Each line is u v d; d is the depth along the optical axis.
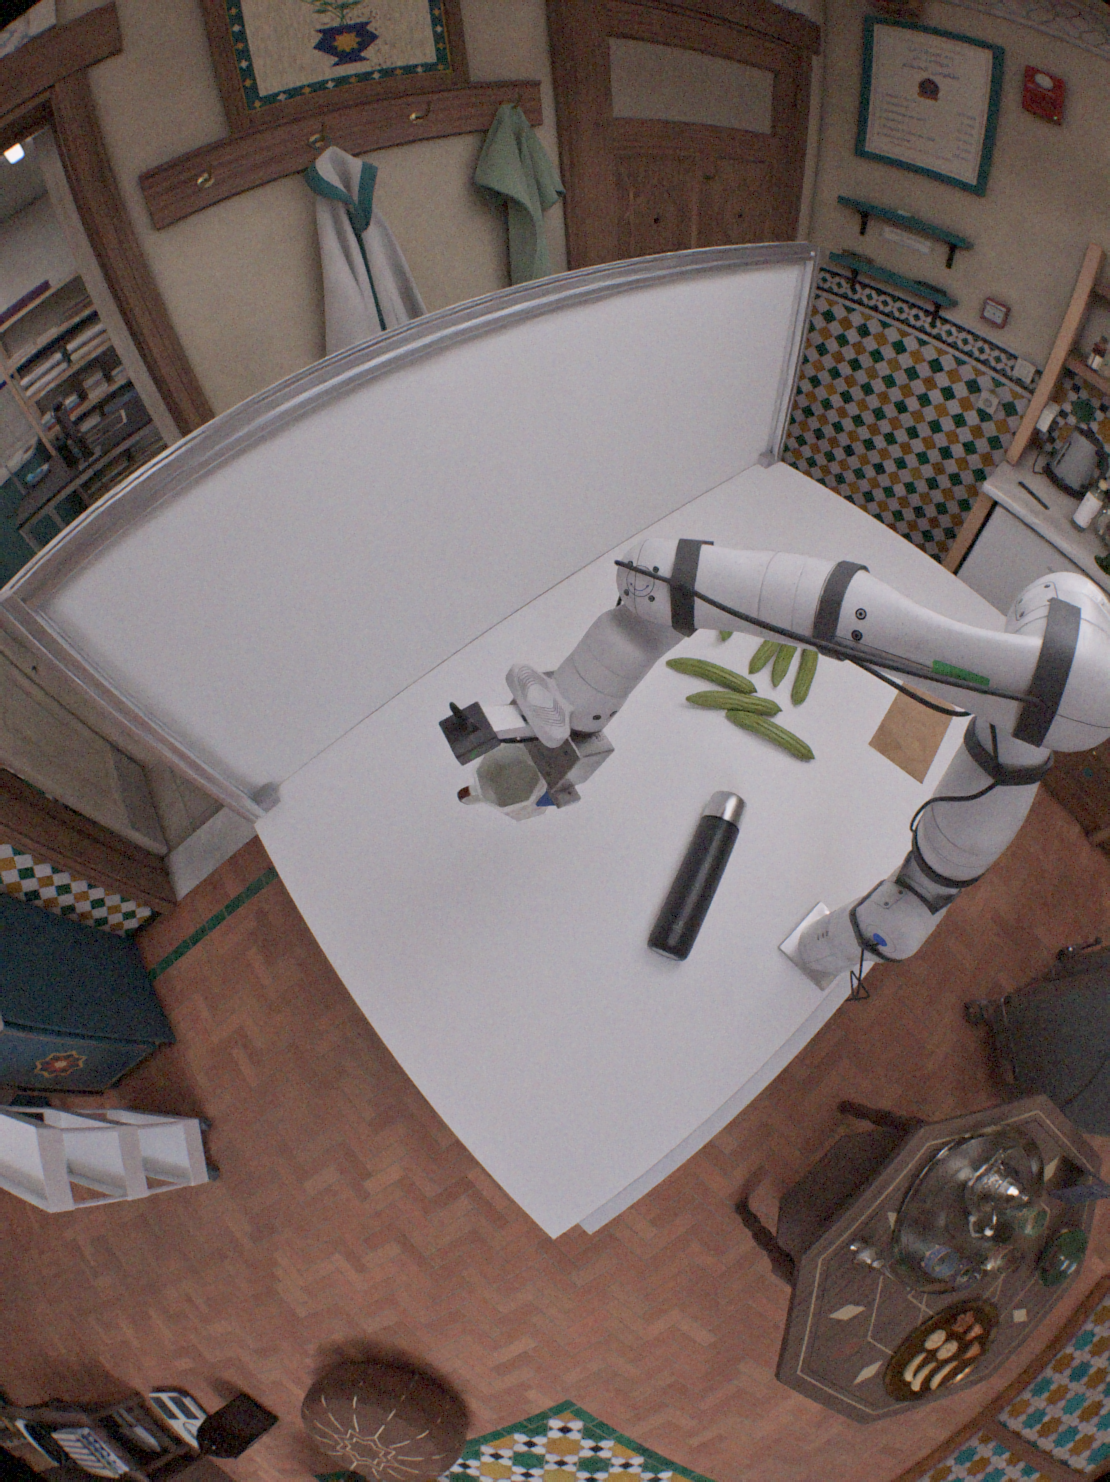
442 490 0.855
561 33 0.480
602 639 0.479
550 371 0.810
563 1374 0.867
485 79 0.551
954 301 1.190
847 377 1.822
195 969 1.540
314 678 0.940
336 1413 0.574
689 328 0.917
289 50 0.299
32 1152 0.635
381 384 0.641
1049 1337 0.535
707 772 1.010
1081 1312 0.529
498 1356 0.907
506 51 0.499
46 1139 0.636
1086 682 0.221
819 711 1.058
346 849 0.976
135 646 0.629
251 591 0.728
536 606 1.228
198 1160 1.133
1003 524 1.257
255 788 1.003
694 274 0.766
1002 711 0.277
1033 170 0.579
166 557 0.588
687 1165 1.223
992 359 1.264
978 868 0.406
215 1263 1.000
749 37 0.585
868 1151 0.981
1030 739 0.271
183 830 1.799
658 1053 0.781
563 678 0.522
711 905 0.892
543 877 0.935
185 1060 1.378
